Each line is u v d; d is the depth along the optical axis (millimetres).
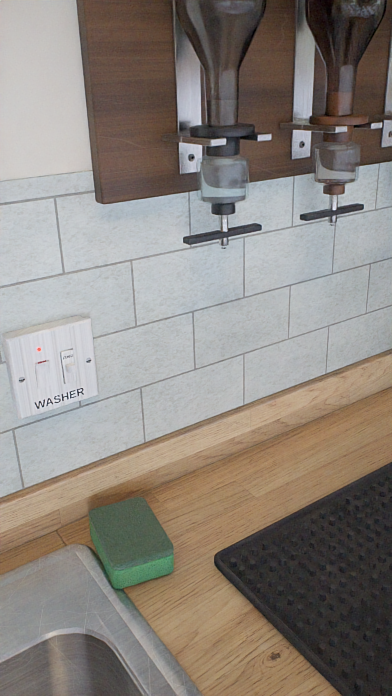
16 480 649
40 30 525
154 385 712
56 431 657
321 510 699
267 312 776
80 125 571
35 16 519
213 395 770
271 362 810
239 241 713
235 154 561
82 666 573
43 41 529
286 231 749
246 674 515
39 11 520
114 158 573
